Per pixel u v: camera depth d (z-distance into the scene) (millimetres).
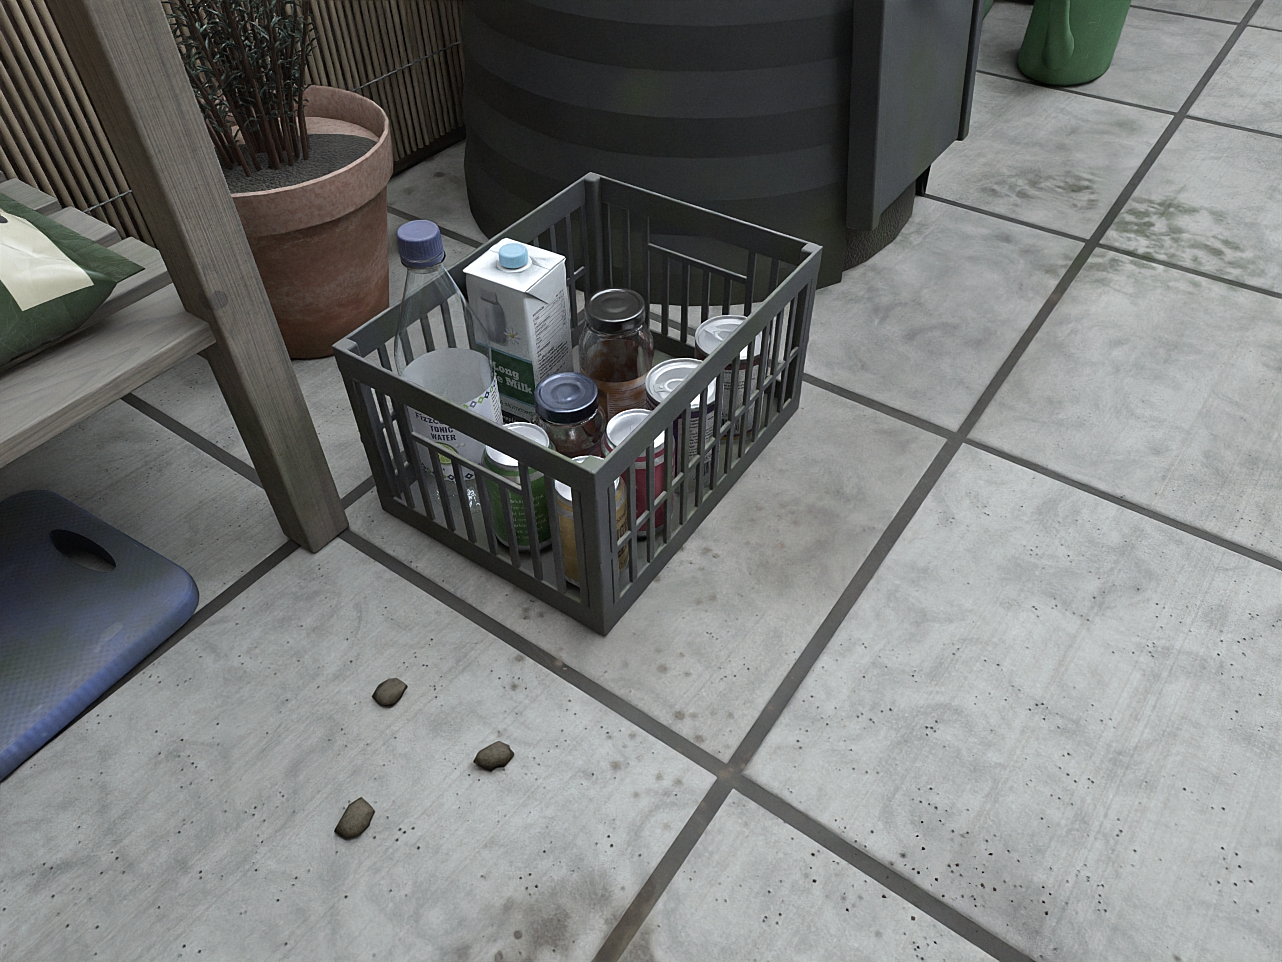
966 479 915
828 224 1104
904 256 1205
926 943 614
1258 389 1005
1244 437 951
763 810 679
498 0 1024
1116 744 712
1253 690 744
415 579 839
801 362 937
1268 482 906
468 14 1118
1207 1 1833
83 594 795
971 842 660
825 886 640
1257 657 766
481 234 1261
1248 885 638
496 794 690
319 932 624
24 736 704
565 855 657
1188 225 1245
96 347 662
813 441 959
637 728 727
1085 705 736
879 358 1054
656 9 933
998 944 614
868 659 768
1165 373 1026
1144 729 721
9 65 909
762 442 934
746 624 796
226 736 728
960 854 654
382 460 831
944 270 1180
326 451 960
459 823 675
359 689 756
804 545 859
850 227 1088
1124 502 893
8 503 873
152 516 898
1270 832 663
